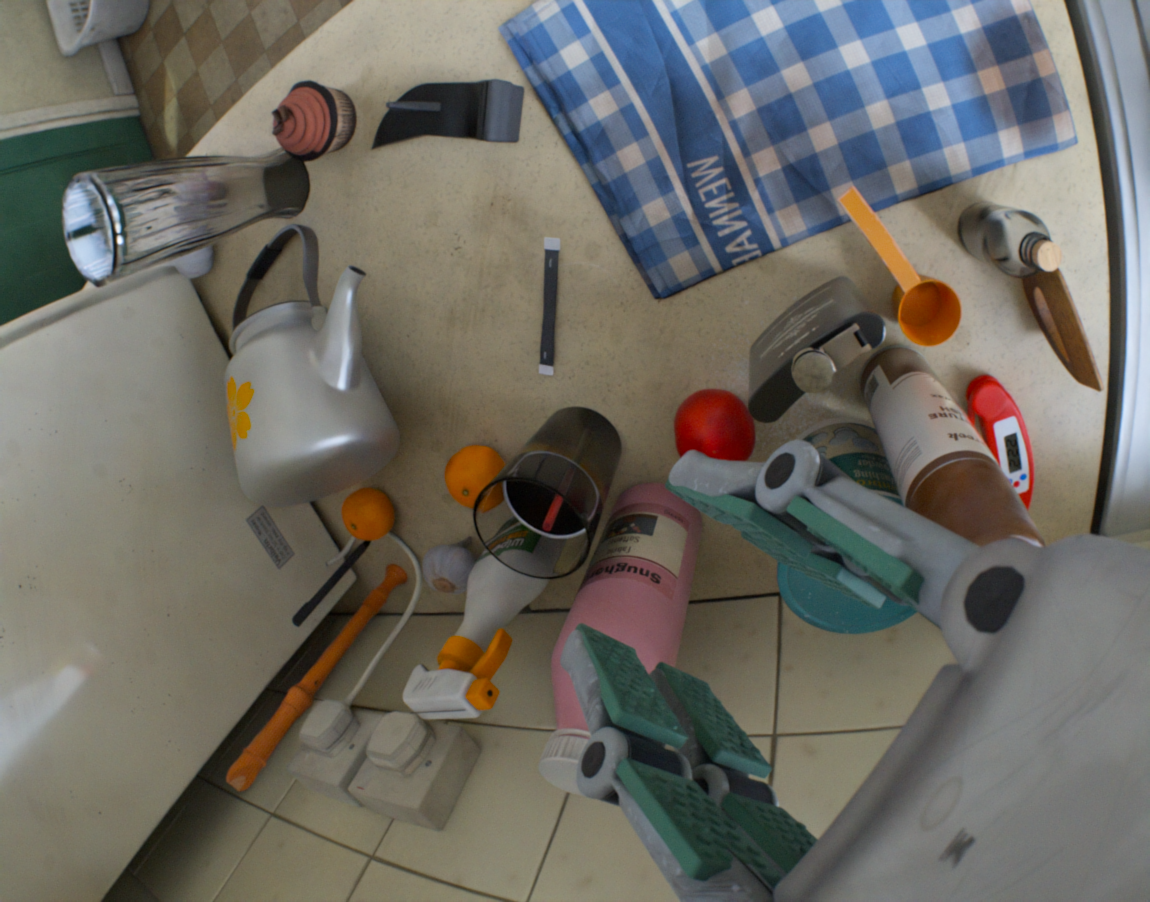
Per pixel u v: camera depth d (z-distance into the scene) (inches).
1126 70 6.87
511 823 14.75
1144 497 12.02
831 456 13.37
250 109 15.31
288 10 42.95
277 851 15.89
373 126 14.64
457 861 13.99
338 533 25.82
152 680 15.87
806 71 10.35
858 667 14.89
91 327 15.43
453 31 12.41
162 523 17.48
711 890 2.61
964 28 8.25
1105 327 10.48
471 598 17.28
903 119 10.11
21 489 12.74
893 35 9.08
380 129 14.21
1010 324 11.71
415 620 26.71
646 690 5.02
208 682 17.91
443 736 16.94
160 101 52.89
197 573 18.48
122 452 16.34
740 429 14.44
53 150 43.96
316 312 16.36
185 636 17.49
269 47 45.86
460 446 20.28
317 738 17.20
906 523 2.91
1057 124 8.28
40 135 41.97
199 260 18.04
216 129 16.09
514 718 18.66
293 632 22.06
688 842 2.84
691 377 15.97
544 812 14.76
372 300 18.10
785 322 13.14
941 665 13.46
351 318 15.57
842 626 12.95
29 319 13.21
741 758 4.66
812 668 15.66
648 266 14.36
